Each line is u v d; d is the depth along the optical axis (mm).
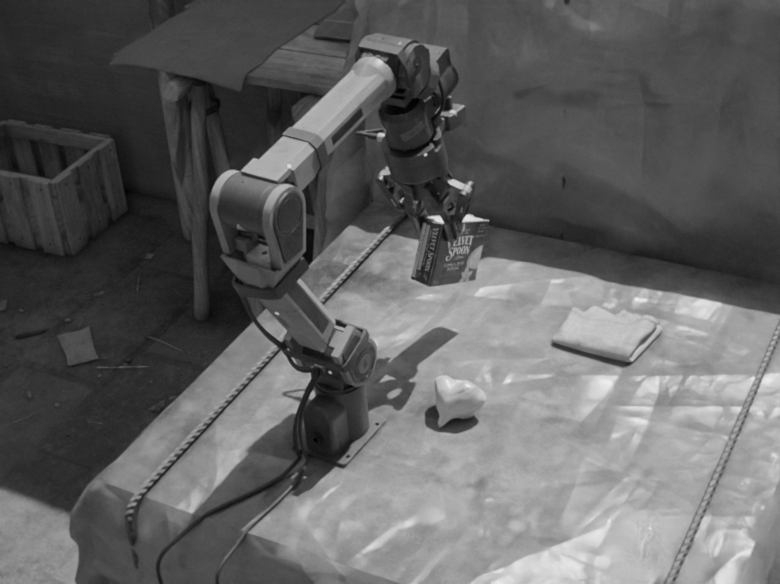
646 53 1858
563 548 1436
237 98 3479
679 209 1931
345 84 1447
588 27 1864
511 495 1515
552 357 1737
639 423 1609
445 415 1621
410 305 1863
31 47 3745
